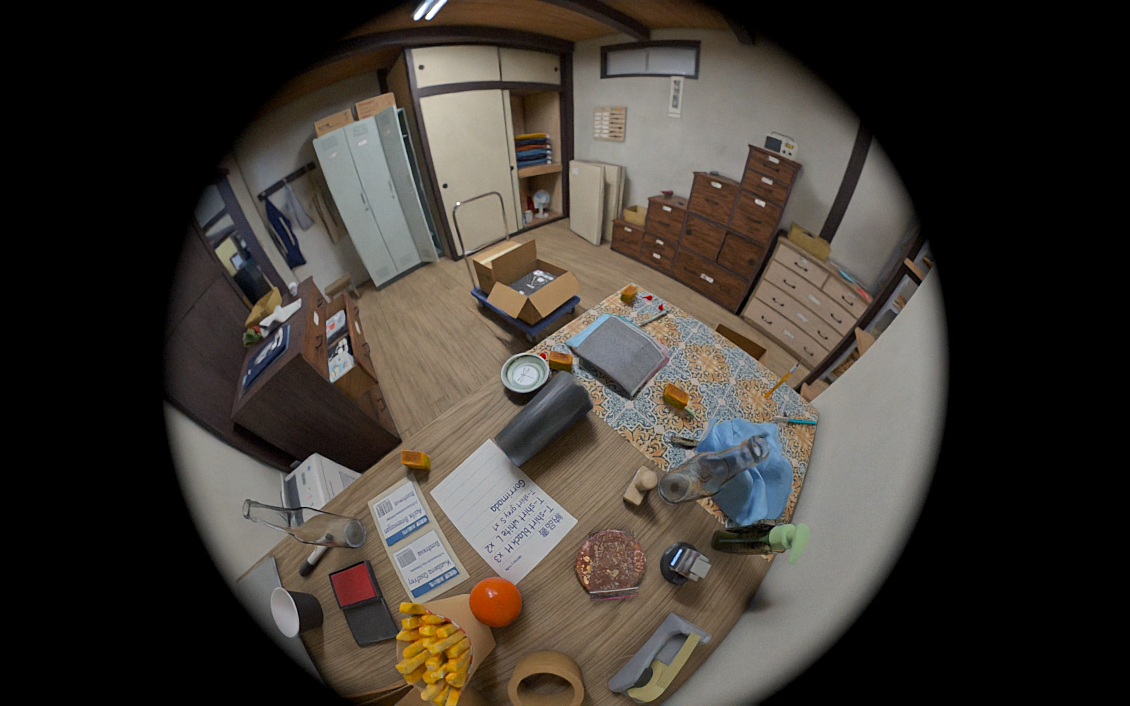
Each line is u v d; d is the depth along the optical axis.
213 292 0.440
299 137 0.892
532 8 0.562
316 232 1.677
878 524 0.092
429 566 0.278
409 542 0.300
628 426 0.425
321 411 0.763
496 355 1.617
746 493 0.276
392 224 1.944
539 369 0.498
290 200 1.203
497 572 0.282
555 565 0.290
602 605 0.247
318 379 0.698
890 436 0.141
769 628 0.132
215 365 0.411
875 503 0.116
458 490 0.362
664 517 0.323
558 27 0.871
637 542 0.295
